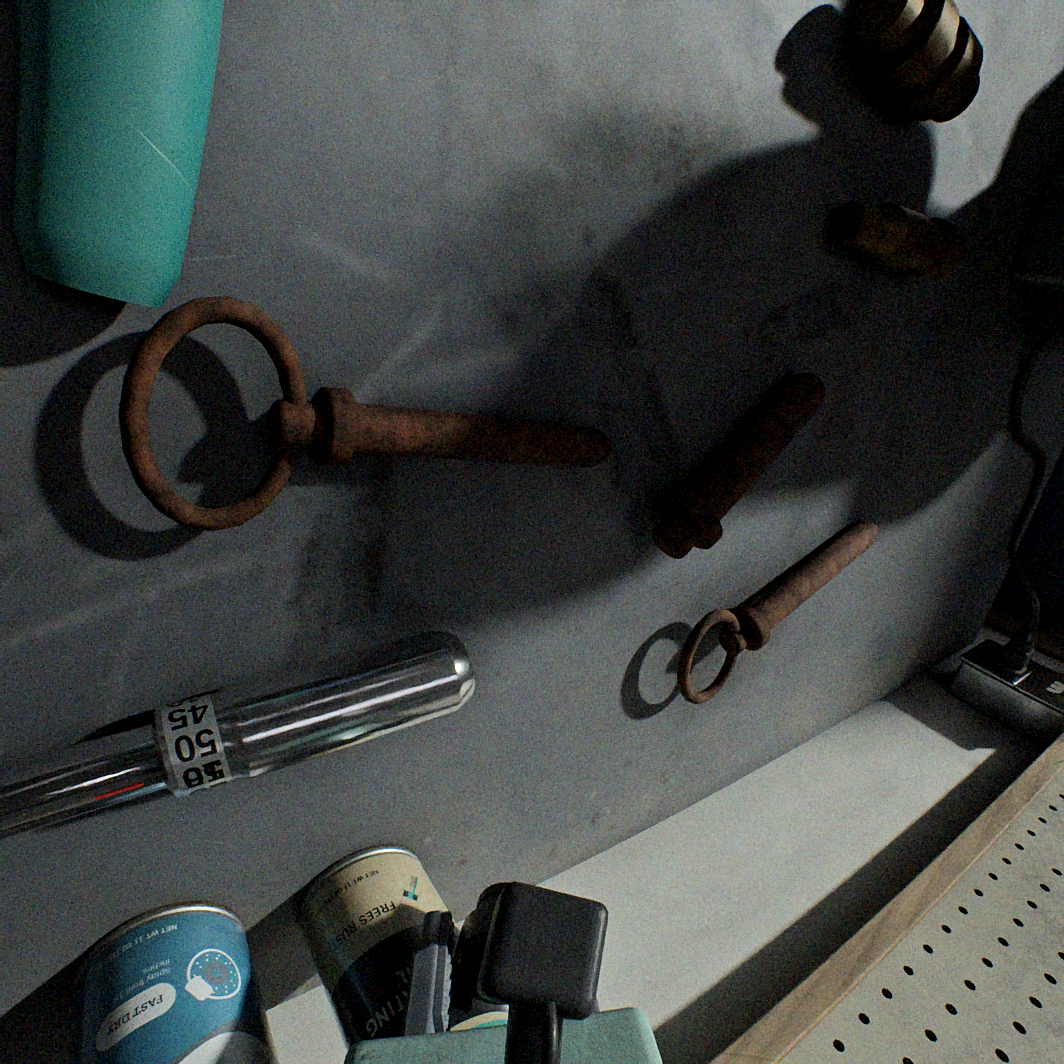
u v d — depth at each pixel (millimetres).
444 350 212
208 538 194
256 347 178
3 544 161
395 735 273
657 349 263
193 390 173
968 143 325
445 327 208
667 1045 324
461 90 177
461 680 233
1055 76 344
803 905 414
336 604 230
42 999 228
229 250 163
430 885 294
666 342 265
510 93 185
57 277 129
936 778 544
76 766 177
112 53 116
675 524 287
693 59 214
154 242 135
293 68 153
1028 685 611
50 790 173
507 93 185
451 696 231
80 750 181
